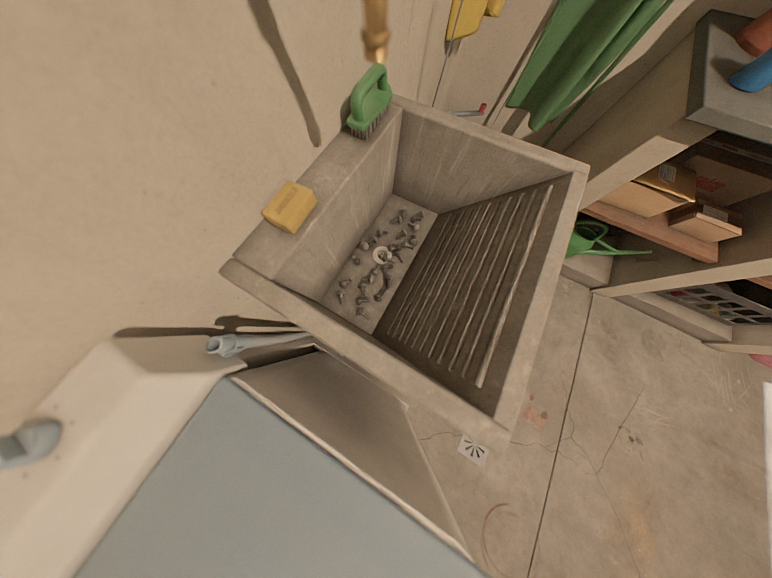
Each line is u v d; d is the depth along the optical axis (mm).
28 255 157
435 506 251
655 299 1056
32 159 140
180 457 231
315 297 537
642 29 658
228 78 213
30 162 140
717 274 752
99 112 154
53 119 139
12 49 118
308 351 714
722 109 443
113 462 192
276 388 298
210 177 245
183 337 284
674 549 822
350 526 211
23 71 123
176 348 253
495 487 890
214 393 251
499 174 458
